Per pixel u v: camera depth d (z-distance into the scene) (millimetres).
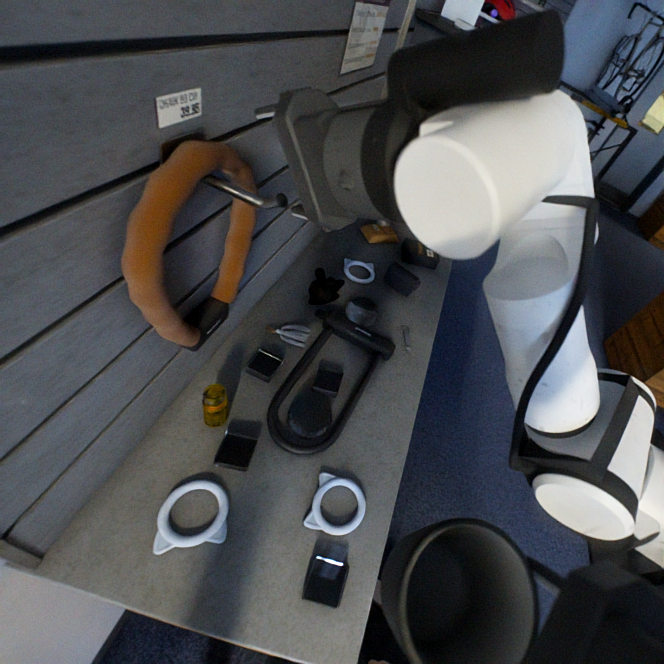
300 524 512
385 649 900
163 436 518
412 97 204
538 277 238
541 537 1473
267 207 355
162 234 310
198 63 309
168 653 863
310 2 436
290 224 736
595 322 2928
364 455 622
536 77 156
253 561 461
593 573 150
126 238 318
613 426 268
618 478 252
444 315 2225
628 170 5608
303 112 284
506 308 232
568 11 4330
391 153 210
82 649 683
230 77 358
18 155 205
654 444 319
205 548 451
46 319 271
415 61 190
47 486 349
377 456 630
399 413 708
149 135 293
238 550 463
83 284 292
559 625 139
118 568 406
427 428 1626
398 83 201
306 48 478
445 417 1707
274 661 928
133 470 476
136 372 422
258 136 463
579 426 273
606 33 4420
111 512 437
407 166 174
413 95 202
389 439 661
